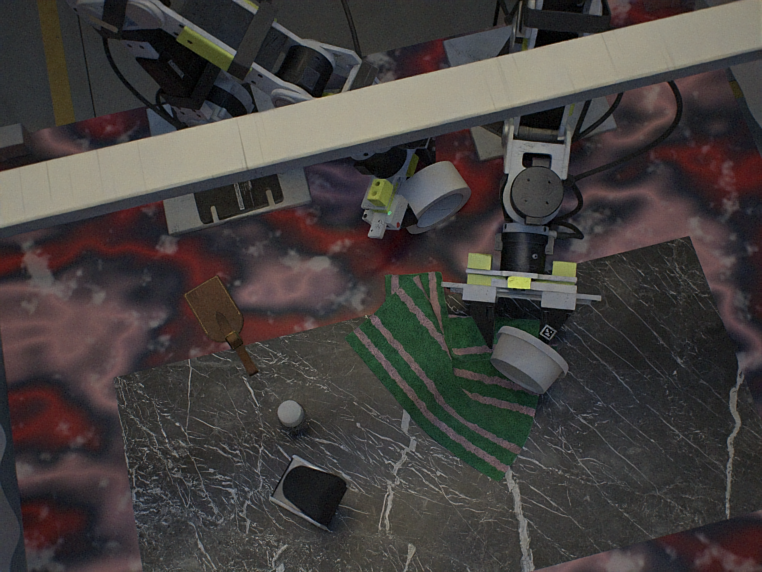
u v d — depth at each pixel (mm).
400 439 1175
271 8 954
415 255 1259
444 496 1150
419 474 1160
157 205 1293
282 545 1135
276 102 978
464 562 1123
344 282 1249
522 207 1001
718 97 1330
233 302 1237
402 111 509
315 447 1174
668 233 1262
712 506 1139
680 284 1236
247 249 1268
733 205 1273
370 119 507
